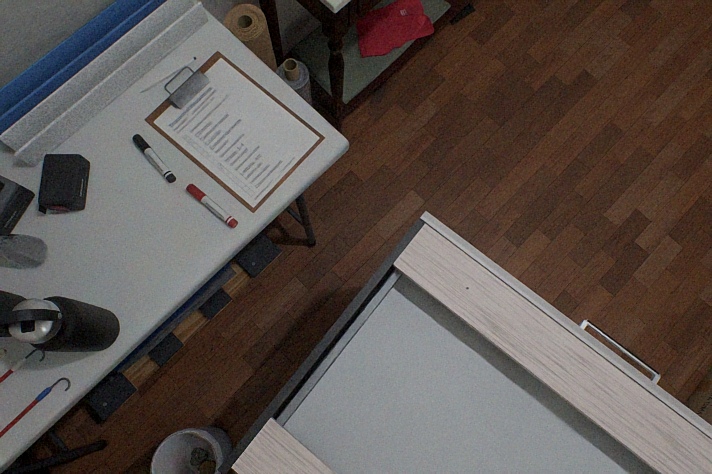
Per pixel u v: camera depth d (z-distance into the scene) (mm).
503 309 925
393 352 978
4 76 1098
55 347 822
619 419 885
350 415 949
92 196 1072
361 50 1805
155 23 1118
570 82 1993
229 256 1058
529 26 2049
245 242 1068
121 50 1099
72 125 1081
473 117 1948
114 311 1016
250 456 857
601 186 1893
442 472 929
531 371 900
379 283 995
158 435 1654
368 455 933
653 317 1781
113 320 972
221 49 1161
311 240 1742
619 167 1913
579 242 1839
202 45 1162
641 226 1859
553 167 1906
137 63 1098
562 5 2076
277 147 1103
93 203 1068
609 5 2080
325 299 1771
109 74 1121
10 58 1078
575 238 1843
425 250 949
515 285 941
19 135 1052
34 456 1621
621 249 1837
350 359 973
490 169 1899
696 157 1929
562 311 1779
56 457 1370
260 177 1086
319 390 958
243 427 1666
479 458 936
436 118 1944
